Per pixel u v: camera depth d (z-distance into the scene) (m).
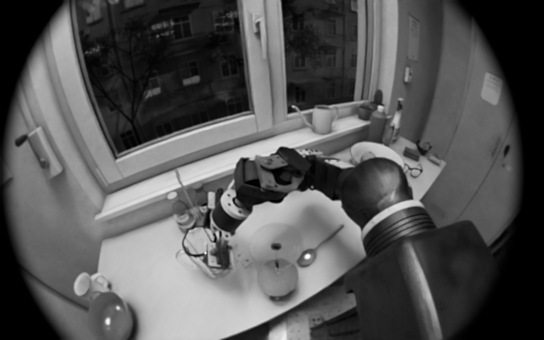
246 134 0.656
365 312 0.135
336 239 0.468
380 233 0.163
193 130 0.576
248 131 0.653
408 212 0.150
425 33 0.682
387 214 0.165
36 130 0.205
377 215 0.176
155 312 0.317
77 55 0.256
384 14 0.585
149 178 0.577
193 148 0.588
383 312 0.104
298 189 0.365
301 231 0.506
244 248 0.477
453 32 0.662
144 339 0.251
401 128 1.097
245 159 0.267
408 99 0.950
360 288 0.160
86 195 0.392
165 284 0.385
